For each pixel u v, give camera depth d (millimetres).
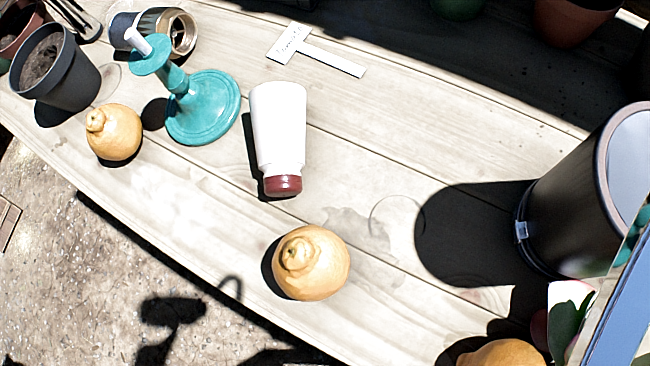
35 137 491
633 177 187
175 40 483
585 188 202
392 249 368
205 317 1236
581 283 299
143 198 427
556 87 389
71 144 472
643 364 241
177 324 1243
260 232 393
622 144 194
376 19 449
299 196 398
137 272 1320
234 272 385
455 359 329
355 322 353
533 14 402
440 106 403
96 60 511
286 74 444
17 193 1536
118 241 1368
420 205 376
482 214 364
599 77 384
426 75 417
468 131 391
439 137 394
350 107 419
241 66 459
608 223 184
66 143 474
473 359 292
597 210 192
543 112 384
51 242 1420
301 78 440
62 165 465
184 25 463
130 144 414
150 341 1237
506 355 272
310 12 468
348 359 344
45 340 1296
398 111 409
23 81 414
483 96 400
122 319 1276
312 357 1149
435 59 421
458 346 332
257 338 1191
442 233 365
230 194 411
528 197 330
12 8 465
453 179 379
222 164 423
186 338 1224
